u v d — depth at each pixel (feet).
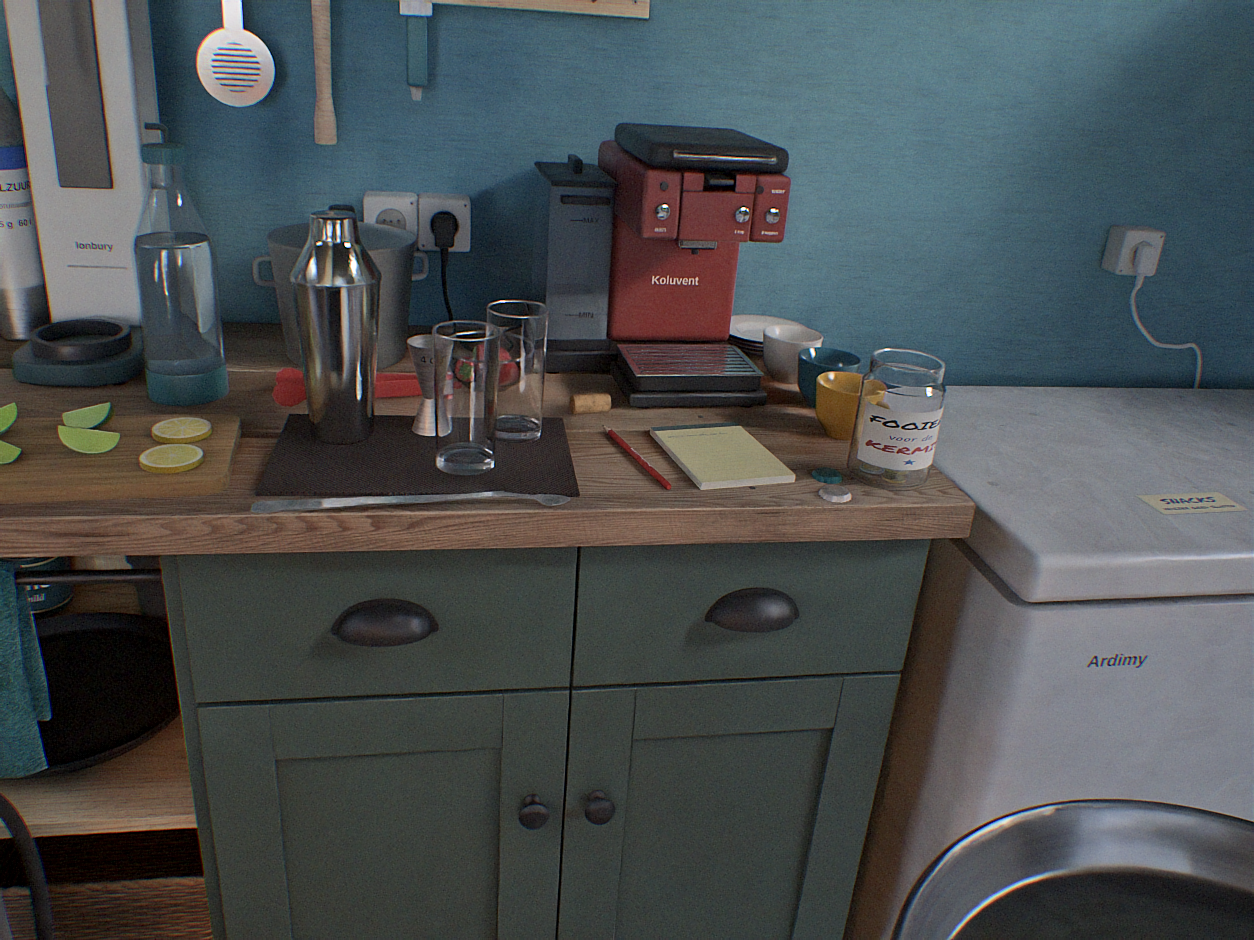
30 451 3.139
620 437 3.649
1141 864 2.267
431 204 4.471
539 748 3.645
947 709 4.004
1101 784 3.953
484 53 4.382
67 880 4.861
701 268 4.309
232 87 4.142
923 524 3.399
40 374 3.707
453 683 3.466
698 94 4.609
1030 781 3.873
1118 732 3.849
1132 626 3.638
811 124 4.754
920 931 1.963
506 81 4.444
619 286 4.267
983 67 4.783
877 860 4.643
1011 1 4.678
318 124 4.234
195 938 4.515
